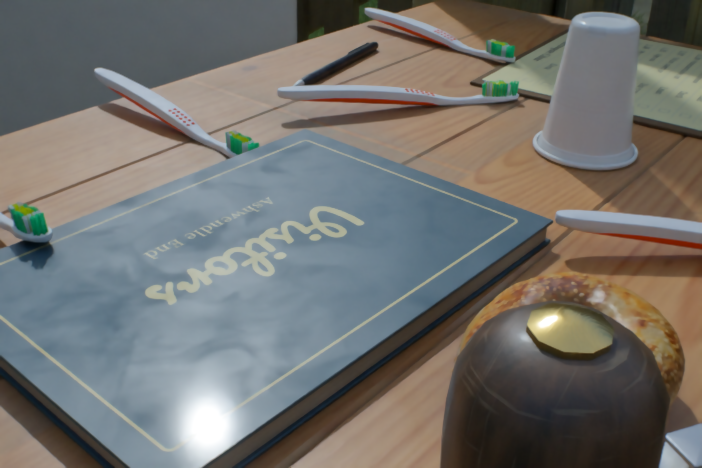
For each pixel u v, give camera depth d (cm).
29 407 31.1
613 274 40.3
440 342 35.2
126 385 30.2
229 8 81.3
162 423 28.5
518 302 32.5
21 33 77.5
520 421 8.6
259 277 37.0
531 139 55.5
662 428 8.8
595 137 50.7
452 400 9.5
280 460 28.9
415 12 85.8
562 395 8.5
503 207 43.5
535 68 68.3
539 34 79.1
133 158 51.6
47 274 36.9
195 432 28.1
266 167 47.5
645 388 8.7
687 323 36.7
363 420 30.8
